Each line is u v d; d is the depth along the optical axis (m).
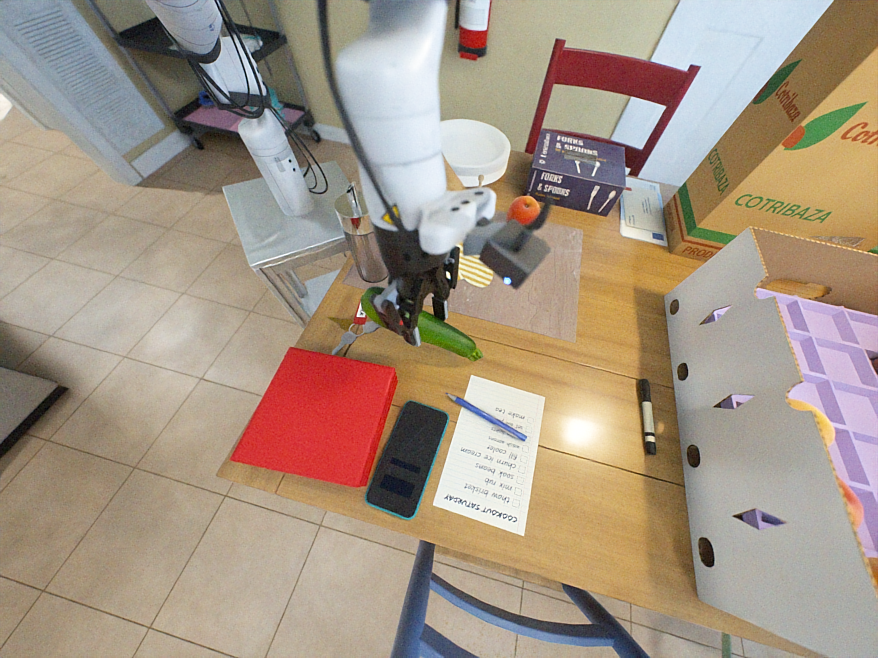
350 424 0.364
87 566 0.888
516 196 0.675
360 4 1.415
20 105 1.757
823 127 0.391
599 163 0.629
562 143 0.657
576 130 1.638
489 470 0.390
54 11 1.275
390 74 0.166
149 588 0.874
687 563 0.356
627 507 0.381
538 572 0.342
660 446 0.422
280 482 0.369
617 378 0.469
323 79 1.741
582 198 0.636
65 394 1.121
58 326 1.251
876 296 0.446
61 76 1.353
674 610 0.333
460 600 0.414
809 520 0.259
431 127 0.197
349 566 0.932
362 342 0.469
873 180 0.427
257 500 1.000
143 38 1.479
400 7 0.170
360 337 0.473
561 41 0.642
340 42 1.565
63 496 0.968
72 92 1.382
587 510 0.376
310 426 0.360
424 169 0.210
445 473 0.384
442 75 1.576
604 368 0.476
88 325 1.262
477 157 0.667
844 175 0.430
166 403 1.131
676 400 0.455
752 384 0.342
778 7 1.188
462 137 0.703
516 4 1.286
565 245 0.606
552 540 0.358
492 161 0.635
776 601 0.267
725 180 0.508
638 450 0.417
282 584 0.900
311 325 0.477
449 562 0.954
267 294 1.401
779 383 0.313
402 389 0.436
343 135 1.997
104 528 0.935
